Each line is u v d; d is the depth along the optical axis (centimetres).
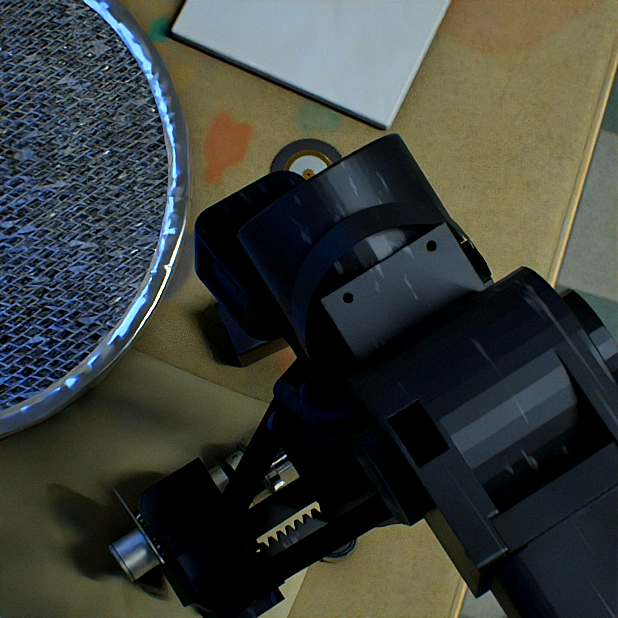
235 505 67.2
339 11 91.1
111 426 87.6
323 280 57.0
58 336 88.1
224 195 90.2
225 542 65.5
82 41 91.8
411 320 55.8
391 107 89.9
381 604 85.3
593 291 178.5
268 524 66.1
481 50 91.4
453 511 48.8
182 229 88.8
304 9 91.2
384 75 90.3
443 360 50.3
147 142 90.2
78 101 90.8
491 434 49.5
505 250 89.0
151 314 88.1
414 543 85.9
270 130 90.9
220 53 91.0
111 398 88.0
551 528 49.0
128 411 87.8
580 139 90.3
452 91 91.0
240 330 85.6
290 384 64.8
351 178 56.8
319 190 56.7
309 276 56.3
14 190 89.8
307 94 90.7
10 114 90.8
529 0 92.0
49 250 89.1
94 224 89.4
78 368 87.4
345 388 58.2
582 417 50.0
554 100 90.7
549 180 89.7
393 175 57.4
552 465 50.3
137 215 89.4
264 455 68.1
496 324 50.5
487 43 91.5
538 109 90.6
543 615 48.5
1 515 86.8
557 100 90.7
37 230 89.3
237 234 59.1
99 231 89.3
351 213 56.6
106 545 86.3
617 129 182.2
